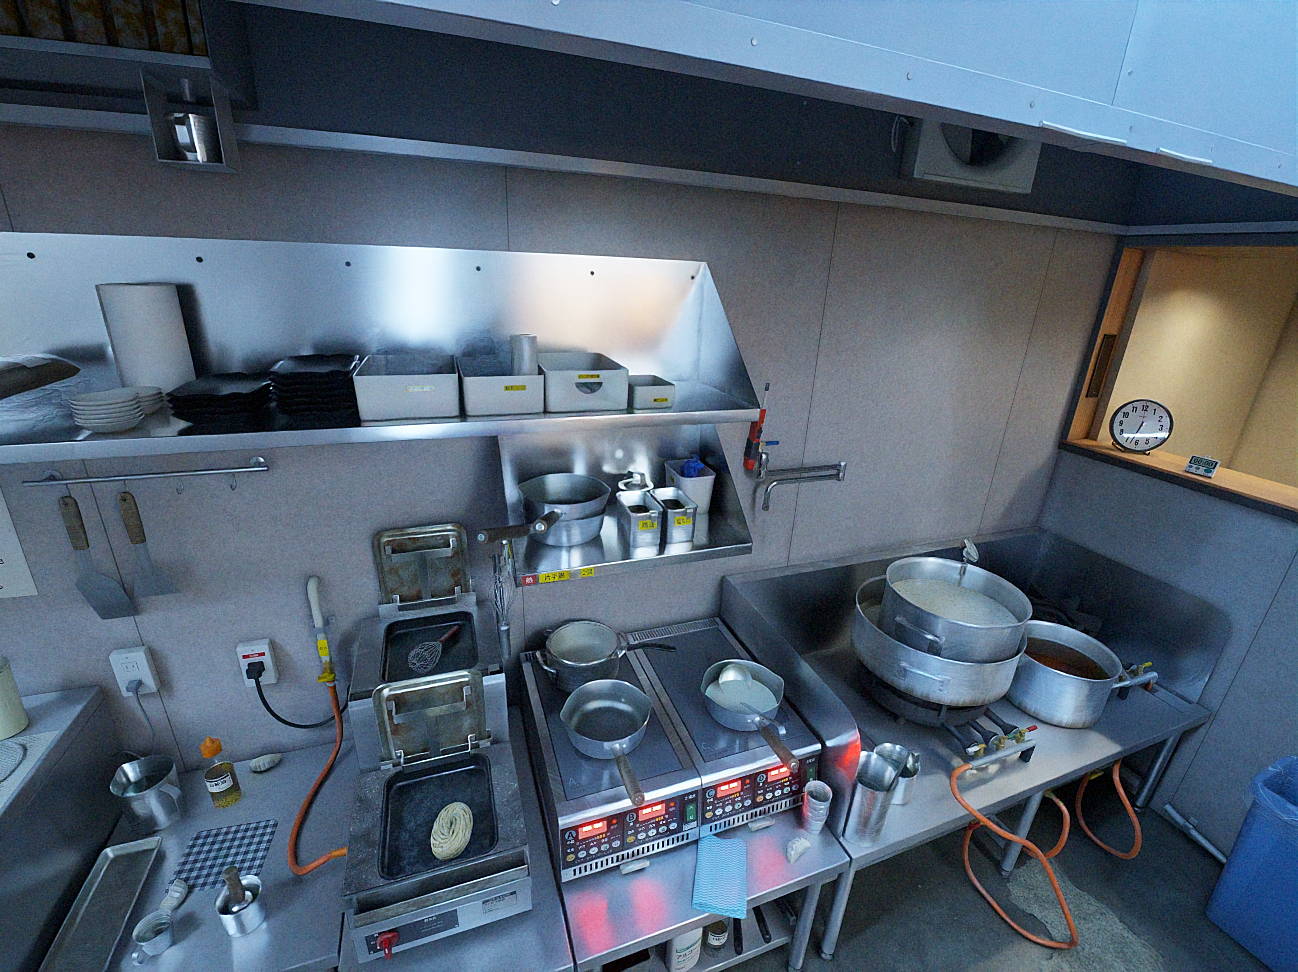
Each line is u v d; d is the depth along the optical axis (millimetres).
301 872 1206
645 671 1641
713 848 1328
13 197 991
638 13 536
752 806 1382
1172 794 1979
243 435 953
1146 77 778
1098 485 2145
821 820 1365
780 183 1452
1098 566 2155
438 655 1420
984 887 1755
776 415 1736
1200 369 2338
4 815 1001
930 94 669
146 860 1241
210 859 1253
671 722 1464
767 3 576
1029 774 1586
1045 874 1799
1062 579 2292
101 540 1225
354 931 969
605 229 1375
